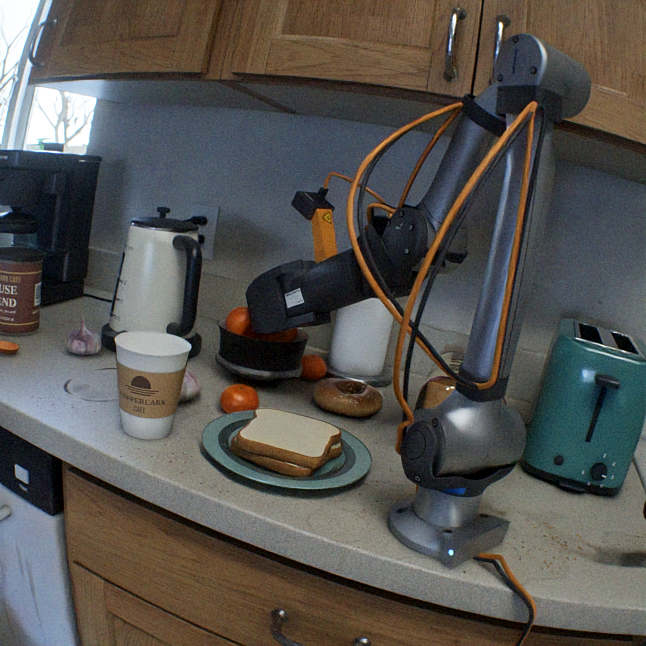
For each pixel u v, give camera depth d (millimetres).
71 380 763
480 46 663
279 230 1160
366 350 981
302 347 880
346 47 724
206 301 1219
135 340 674
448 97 705
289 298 746
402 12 690
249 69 776
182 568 609
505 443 512
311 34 744
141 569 633
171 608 629
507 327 481
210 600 604
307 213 759
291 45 749
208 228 1209
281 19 752
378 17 702
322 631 559
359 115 979
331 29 732
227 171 1178
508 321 479
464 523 520
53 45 897
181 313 931
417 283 407
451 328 1073
